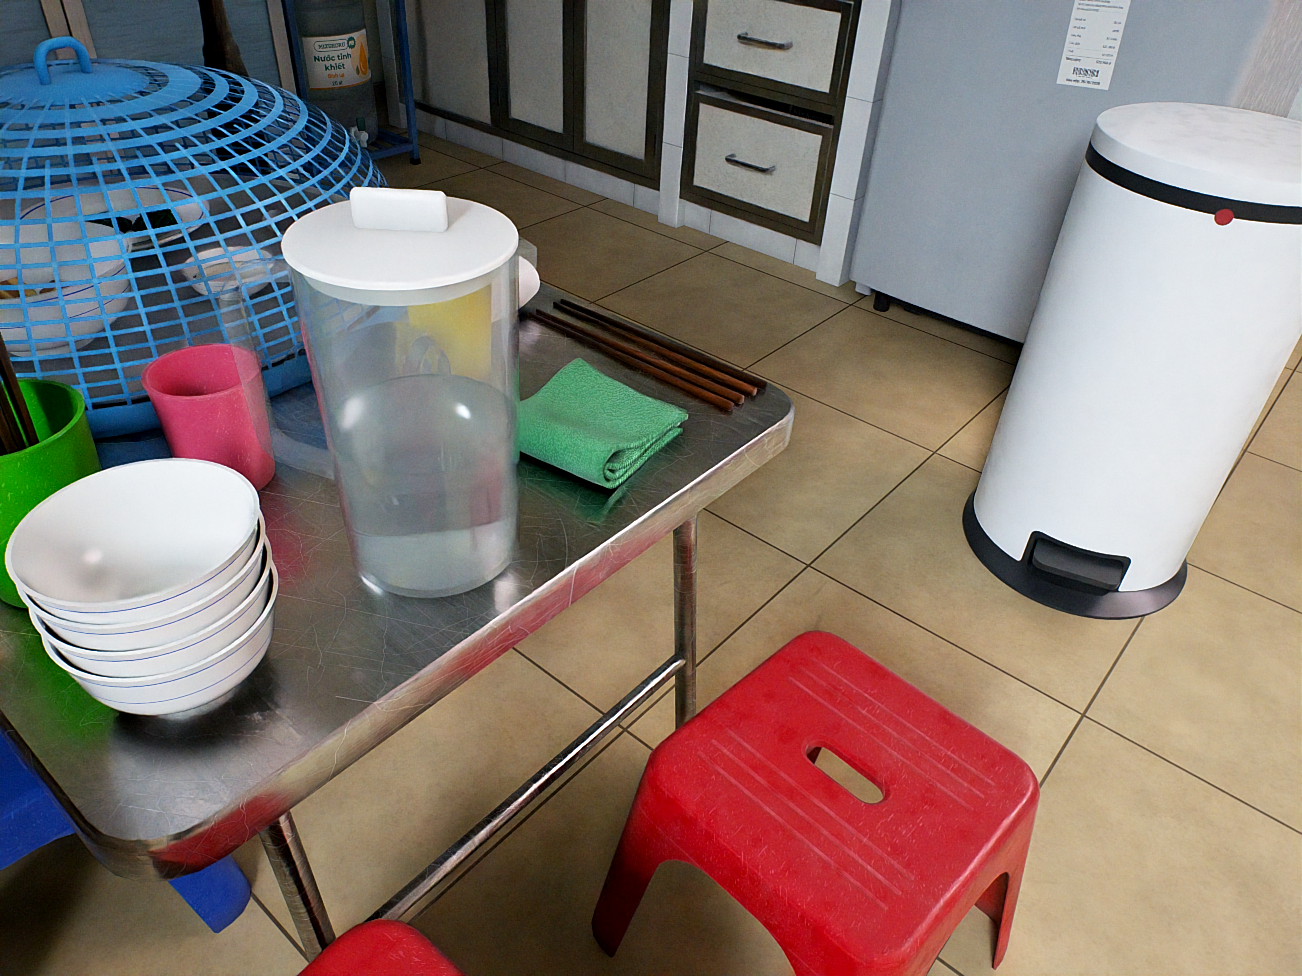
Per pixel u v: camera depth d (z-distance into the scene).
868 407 1.715
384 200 0.503
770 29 1.965
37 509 0.488
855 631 1.254
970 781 0.764
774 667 0.853
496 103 2.590
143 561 0.528
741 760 0.770
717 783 0.751
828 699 0.826
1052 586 1.326
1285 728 1.155
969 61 1.608
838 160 1.990
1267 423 1.736
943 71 1.645
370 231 0.509
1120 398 1.158
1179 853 1.009
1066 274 1.176
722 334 1.917
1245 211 0.996
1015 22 1.535
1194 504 1.238
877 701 0.827
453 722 1.103
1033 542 1.325
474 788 1.033
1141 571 1.296
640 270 2.149
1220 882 0.984
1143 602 1.311
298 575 0.622
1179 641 1.268
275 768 0.502
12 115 0.760
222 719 0.526
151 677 0.469
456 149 2.776
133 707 0.487
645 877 0.804
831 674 0.850
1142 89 1.460
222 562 0.462
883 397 1.746
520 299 0.915
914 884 0.689
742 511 1.451
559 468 0.732
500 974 0.874
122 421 0.736
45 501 0.494
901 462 1.578
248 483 0.512
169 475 0.528
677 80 2.167
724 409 0.813
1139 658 1.239
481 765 1.057
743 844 0.708
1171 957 0.917
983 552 1.386
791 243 2.194
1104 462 1.209
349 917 0.911
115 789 0.487
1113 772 1.090
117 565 0.521
